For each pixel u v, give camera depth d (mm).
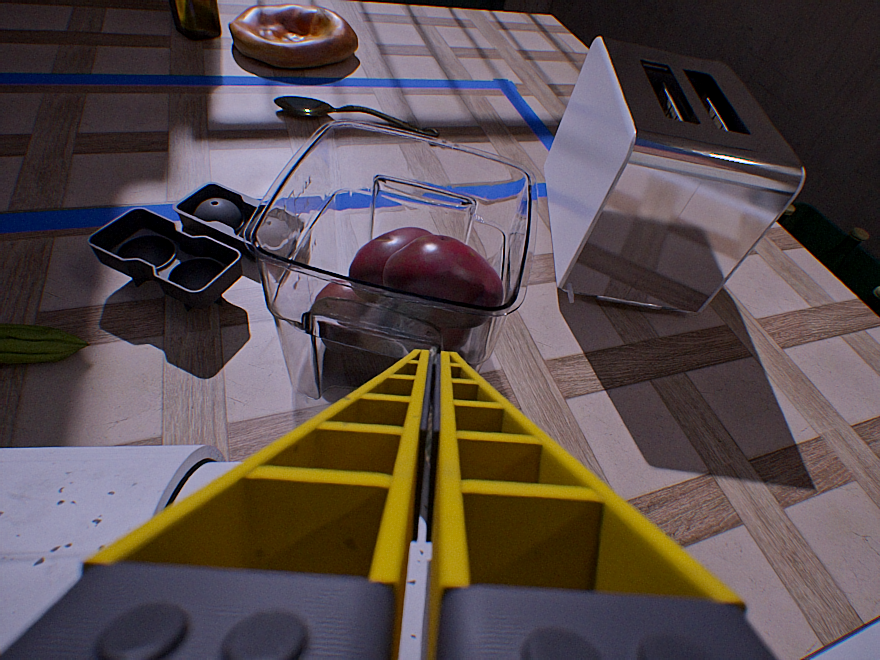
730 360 561
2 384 400
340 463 65
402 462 54
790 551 424
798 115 1126
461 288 328
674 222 484
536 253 625
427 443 123
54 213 530
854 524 451
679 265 526
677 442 477
